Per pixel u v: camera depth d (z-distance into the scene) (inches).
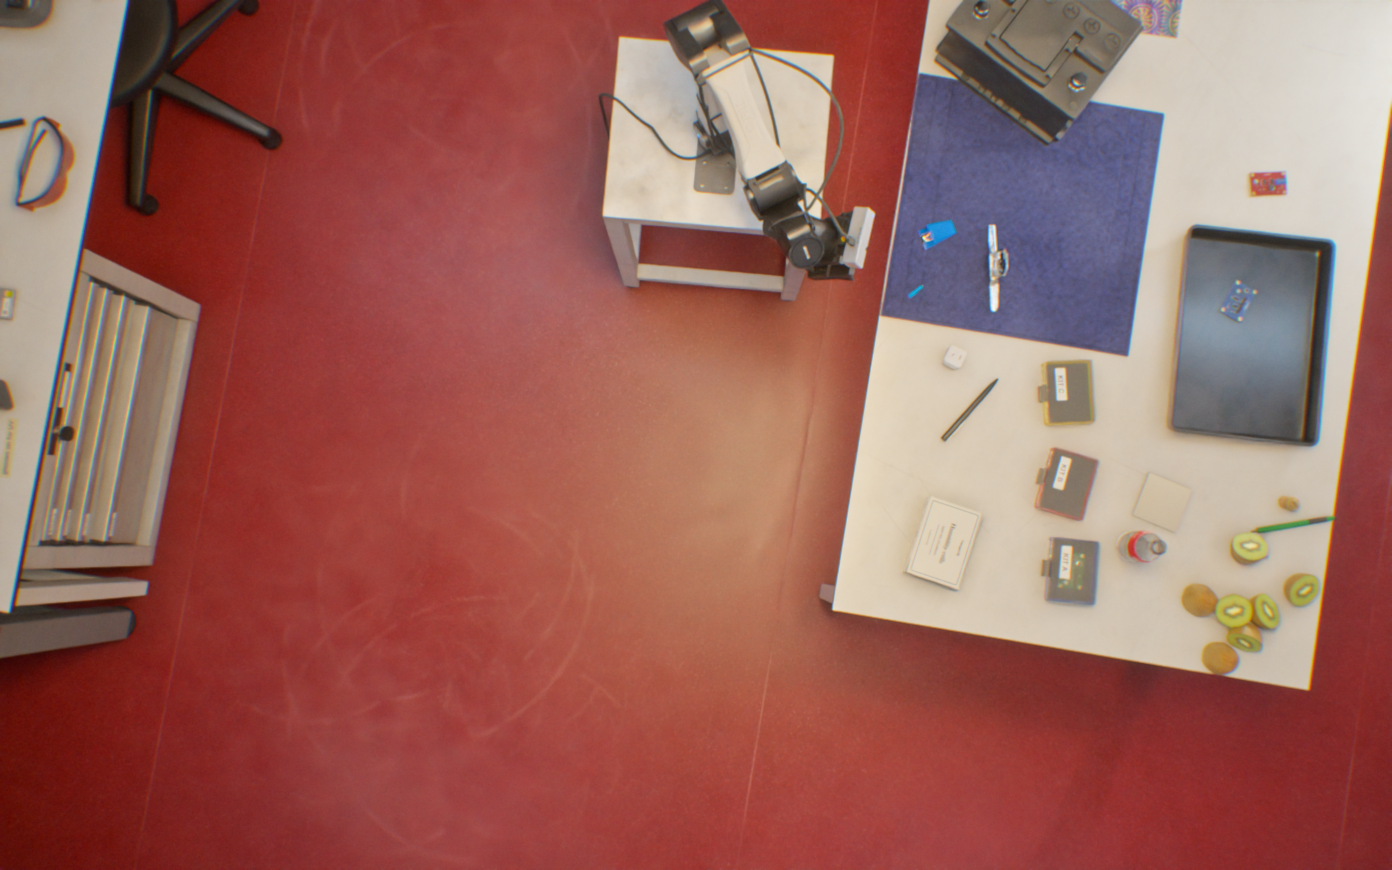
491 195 135.42
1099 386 104.75
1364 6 106.39
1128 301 104.94
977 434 104.54
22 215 105.42
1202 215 105.48
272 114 135.85
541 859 131.87
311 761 132.37
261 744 132.46
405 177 135.51
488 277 134.97
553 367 134.48
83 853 131.88
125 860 131.85
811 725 132.59
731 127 92.00
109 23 106.25
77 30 106.22
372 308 134.79
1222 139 105.81
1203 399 104.60
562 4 136.48
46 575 127.85
